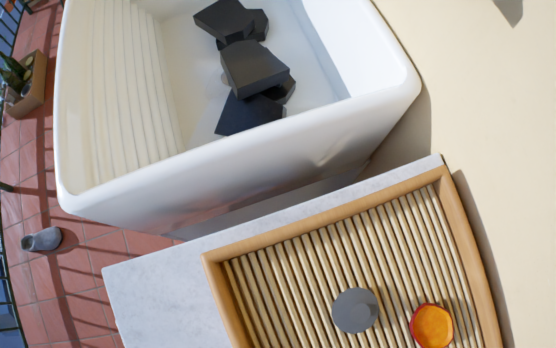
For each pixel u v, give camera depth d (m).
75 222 1.126
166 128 0.530
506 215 0.262
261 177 0.419
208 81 0.604
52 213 1.132
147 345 0.289
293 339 0.284
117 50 0.469
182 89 0.600
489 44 0.215
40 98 1.254
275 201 0.637
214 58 0.620
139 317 0.298
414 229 0.314
